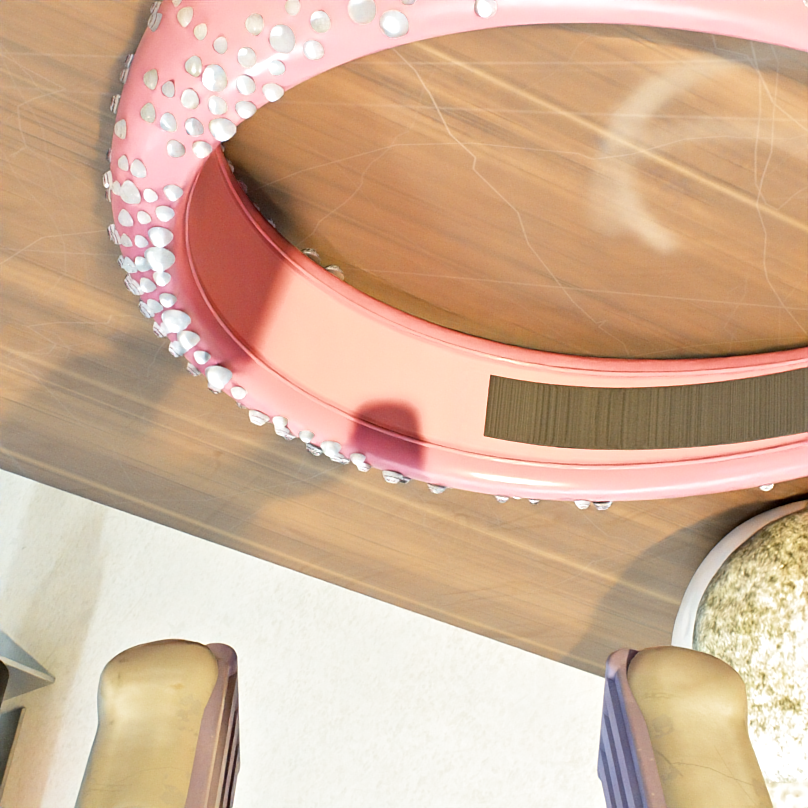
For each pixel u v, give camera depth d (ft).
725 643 1.232
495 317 1.162
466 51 0.942
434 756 3.408
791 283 1.074
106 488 1.491
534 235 1.076
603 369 1.156
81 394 1.352
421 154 1.025
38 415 1.395
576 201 1.039
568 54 0.931
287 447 1.371
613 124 0.974
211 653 0.575
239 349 1.031
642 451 1.118
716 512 1.346
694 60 0.919
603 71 0.938
